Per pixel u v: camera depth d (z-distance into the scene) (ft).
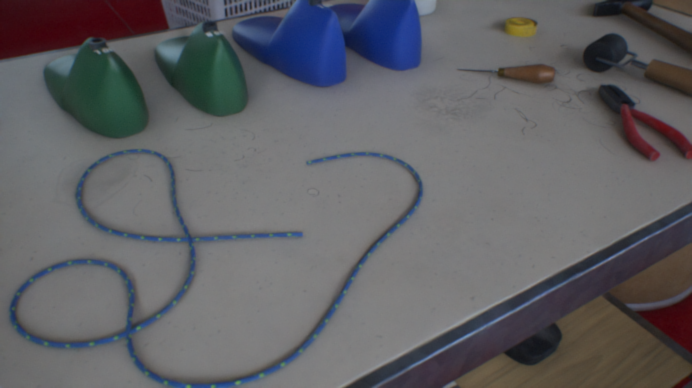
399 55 2.446
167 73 2.344
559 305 1.512
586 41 2.780
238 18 3.011
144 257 1.522
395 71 2.487
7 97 2.262
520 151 1.964
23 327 1.328
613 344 3.739
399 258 1.525
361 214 1.676
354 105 2.229
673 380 3.521
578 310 3.974
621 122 2.132
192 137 2.025
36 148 1.958
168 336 1.309
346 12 2.751
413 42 2.434
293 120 2.129
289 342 1.297
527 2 3.253
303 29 2.288
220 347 1.285
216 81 2.063
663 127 2.031
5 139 2.004
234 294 1.415
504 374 3.545
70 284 1.440
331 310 1.357
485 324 1.346
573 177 1.838
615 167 1.887
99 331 1.320
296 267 1.494
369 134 2.050
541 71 2.339
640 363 3.620
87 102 1.974
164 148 1.964
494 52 2.664
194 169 1.861
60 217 1.656
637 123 2.127
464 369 1.399
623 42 2.462
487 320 1.356
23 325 1.333
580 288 1.529
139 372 1.230
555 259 1.526
